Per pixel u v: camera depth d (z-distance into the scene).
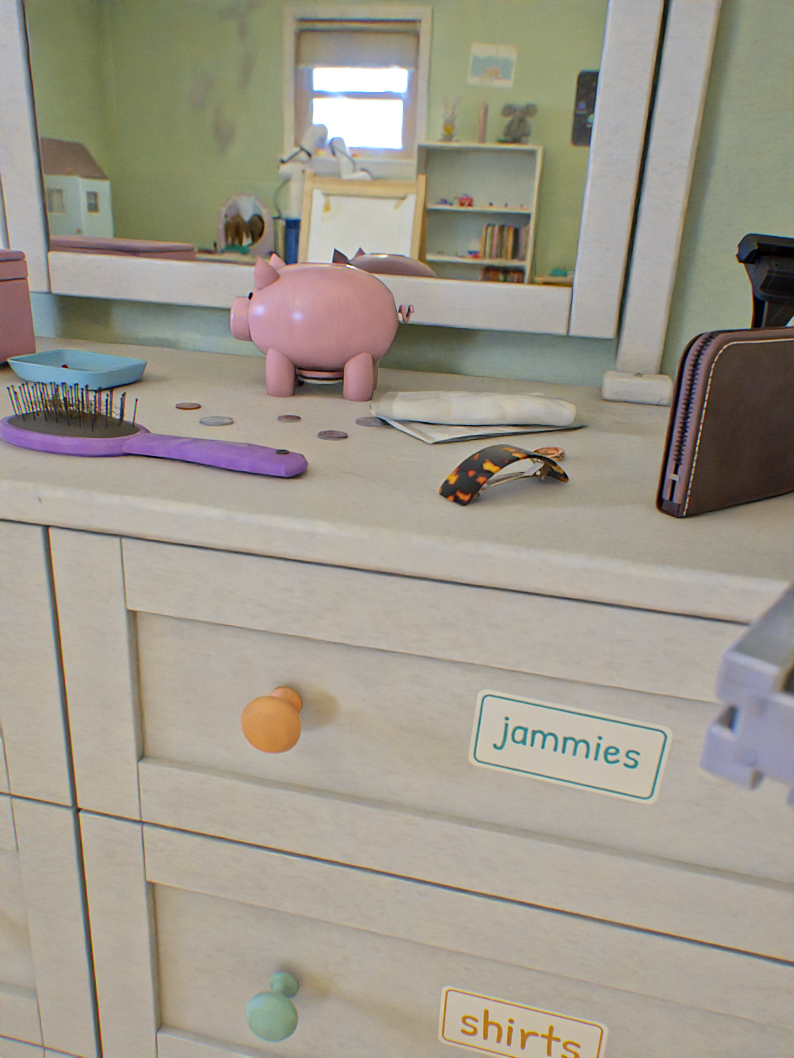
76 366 0.738
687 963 0.466
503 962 0.507
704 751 0.239
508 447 0.479
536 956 0.489
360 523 0.420
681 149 0.693
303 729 0.482
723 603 0.384
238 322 0.686
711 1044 0.491
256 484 0.470
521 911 0.481
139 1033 0.594
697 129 0.687
